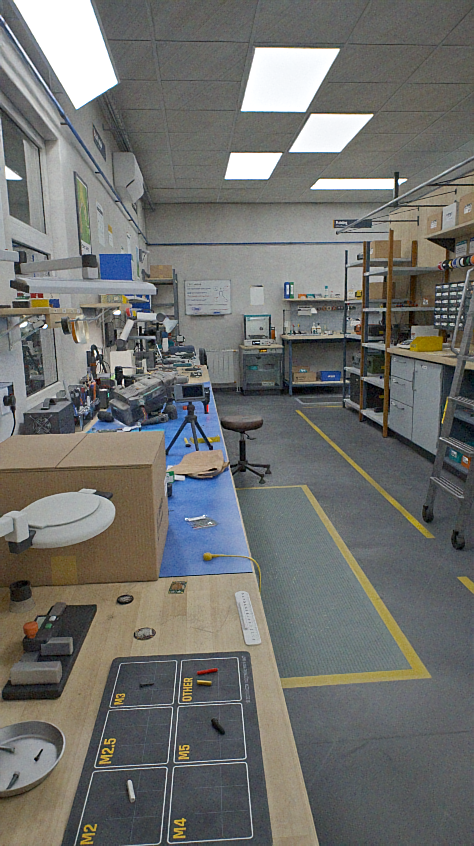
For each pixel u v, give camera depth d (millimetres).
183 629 940
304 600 2522
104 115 4694
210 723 720
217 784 627
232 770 645
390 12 3155
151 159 6084
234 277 8803
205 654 865
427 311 5955
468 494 2964
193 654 866
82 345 3463
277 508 3700
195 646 891
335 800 1496
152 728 713
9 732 691
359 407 6742
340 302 8984
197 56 3653
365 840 1382
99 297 4153
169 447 2077
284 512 3624
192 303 8816
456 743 1683
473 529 3295
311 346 9109
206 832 569
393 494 3942
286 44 3506
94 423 2722
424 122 5045
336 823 1429
